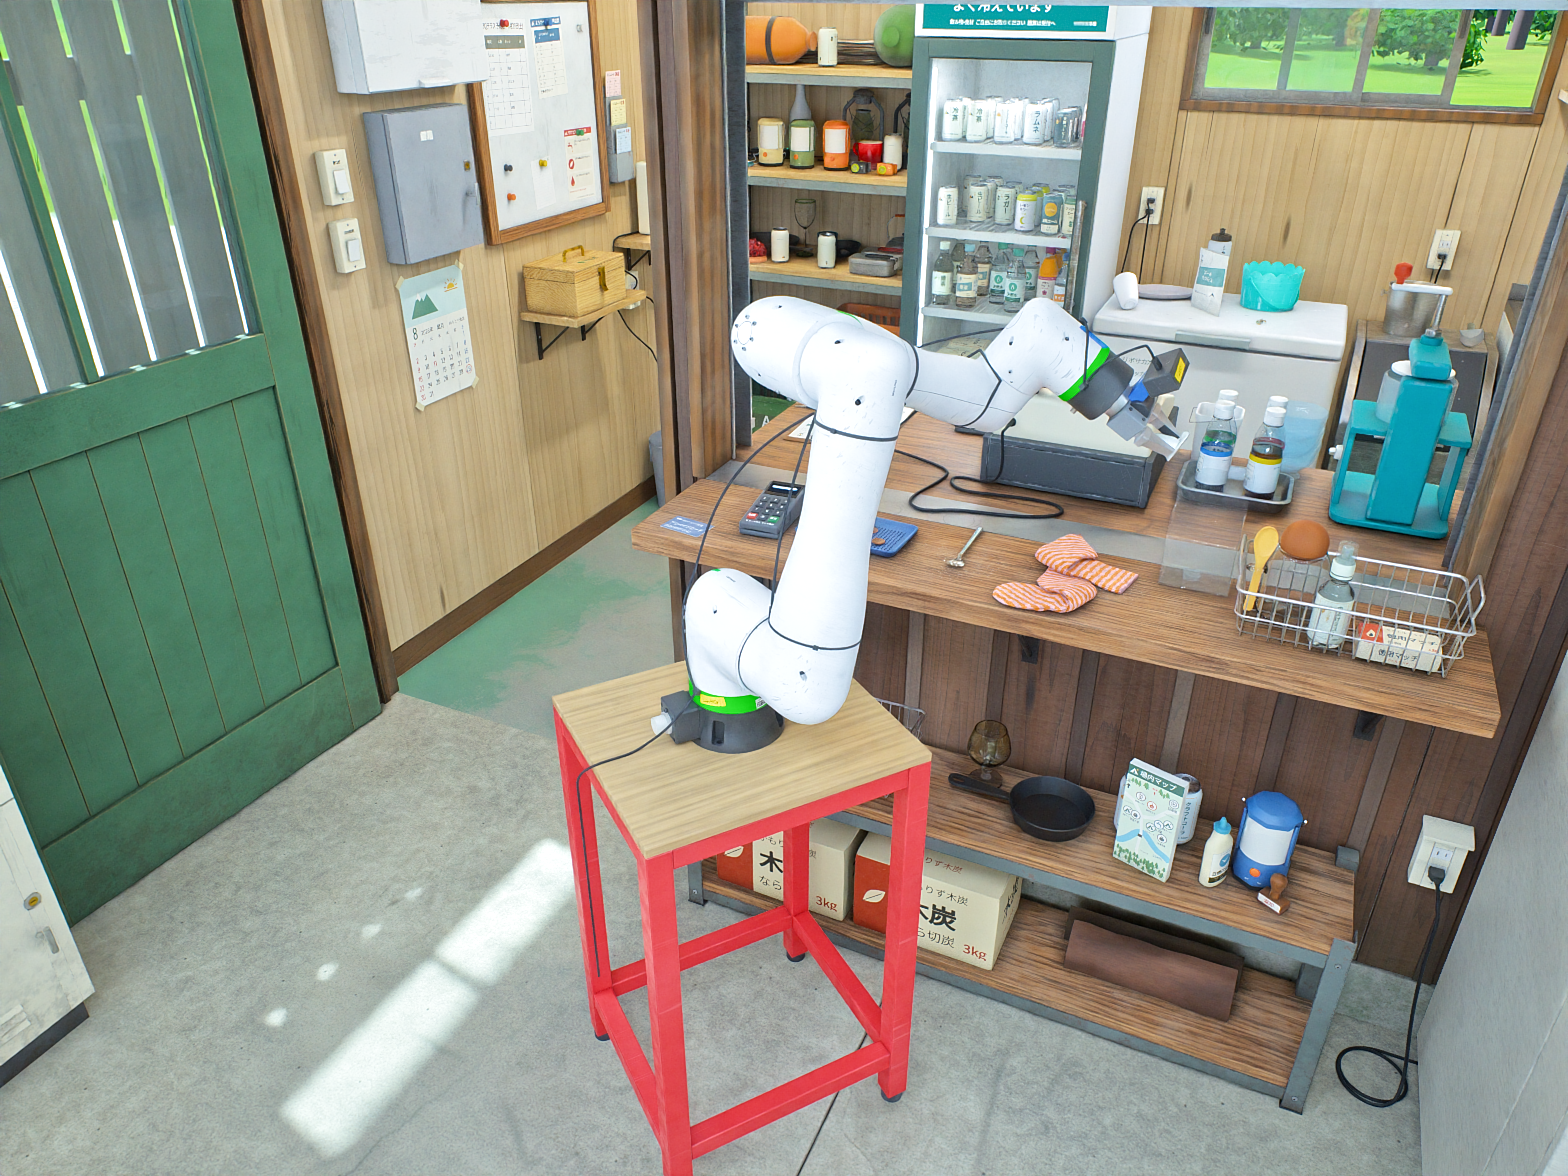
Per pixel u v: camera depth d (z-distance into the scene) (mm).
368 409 2939
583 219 3579
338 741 2957
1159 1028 2080
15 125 1951
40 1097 2025
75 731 2298
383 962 2306
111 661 2336
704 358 2160
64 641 2236
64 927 2049
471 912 2431
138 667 2395
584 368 3800
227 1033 2149
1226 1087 2049
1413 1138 1959
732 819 1523
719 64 1991
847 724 1719
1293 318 3560
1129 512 2127
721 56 1992
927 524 2073
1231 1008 2121
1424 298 3476
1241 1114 2000
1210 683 2009
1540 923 1515
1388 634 1657
